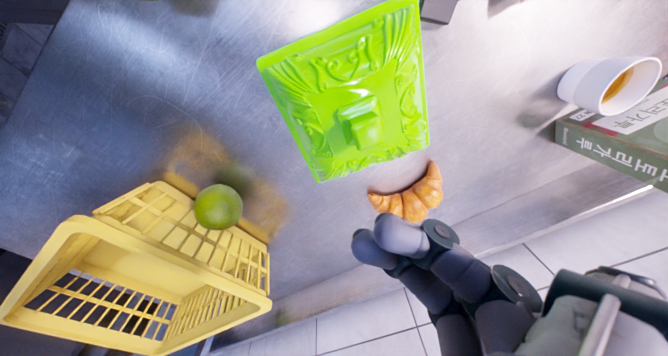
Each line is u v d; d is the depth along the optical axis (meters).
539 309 0.055
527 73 0.261
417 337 0.373
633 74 0.229
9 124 0.259
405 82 0.176
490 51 0.244
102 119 0.264
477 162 0.342
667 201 0.298
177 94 0.252
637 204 0.316
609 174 0.333
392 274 0.088
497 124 0.303
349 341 0.437
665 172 0.206
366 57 0.164
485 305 0.059
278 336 0.552
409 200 0.334
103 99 0.250
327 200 0.373
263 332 0.541
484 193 0.387
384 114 0.189
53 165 0.298
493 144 0.323
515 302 0.055
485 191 0.384
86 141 0.280
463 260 0.065
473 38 0.235
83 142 0.280
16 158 0.287
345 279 0.504
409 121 0.197
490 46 0.241
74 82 0.236
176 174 0.321
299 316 0.509
